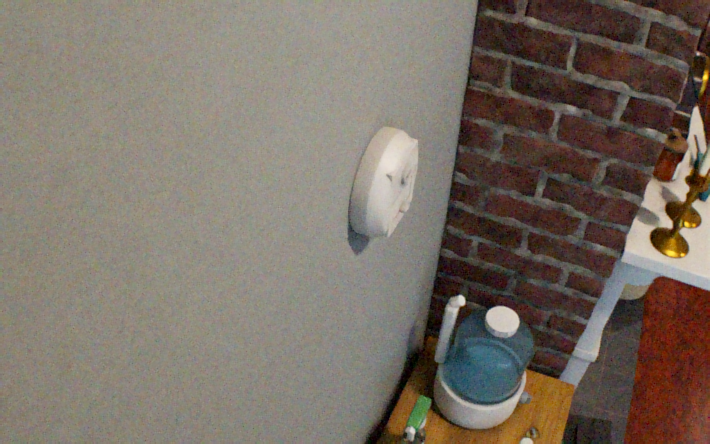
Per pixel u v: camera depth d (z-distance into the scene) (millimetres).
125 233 302
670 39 817
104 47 243
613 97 928
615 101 932
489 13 936
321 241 592
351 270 722
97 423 319
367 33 532
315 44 442
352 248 698
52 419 278
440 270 1364
